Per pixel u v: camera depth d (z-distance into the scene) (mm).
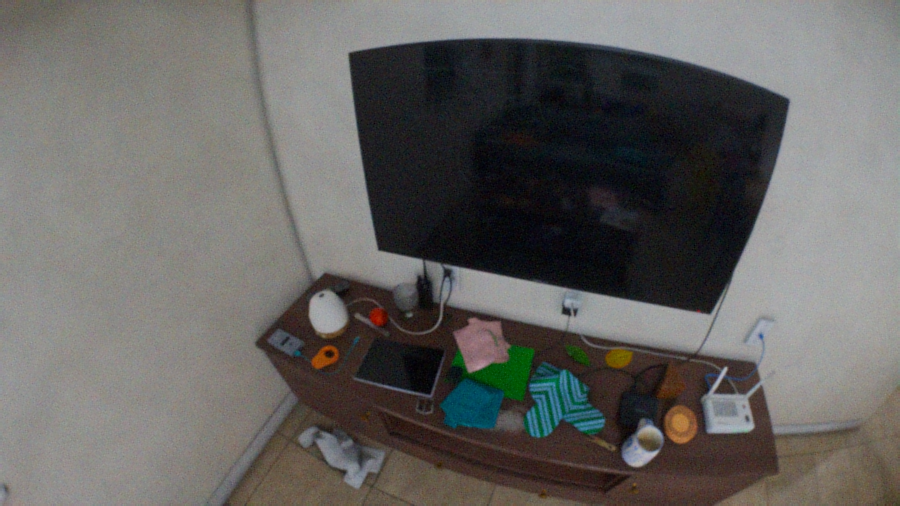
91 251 427
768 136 378
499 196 690
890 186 245
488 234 756
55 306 313
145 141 535
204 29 577
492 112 589
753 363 748
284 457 1072
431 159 697
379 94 646
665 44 461
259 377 1092
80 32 210
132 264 561
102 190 438
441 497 982
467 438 707
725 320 735
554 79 509
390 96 641
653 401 706
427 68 578
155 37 439
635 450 561
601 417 712
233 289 946
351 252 1155
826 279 499
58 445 223
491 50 517
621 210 600
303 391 1061
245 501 856
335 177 979
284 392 1242
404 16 619
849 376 543
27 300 223
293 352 913
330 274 1289
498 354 874
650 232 598
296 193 1092
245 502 852
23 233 209
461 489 1009
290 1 658
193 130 679
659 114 467
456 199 734
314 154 956
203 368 825
